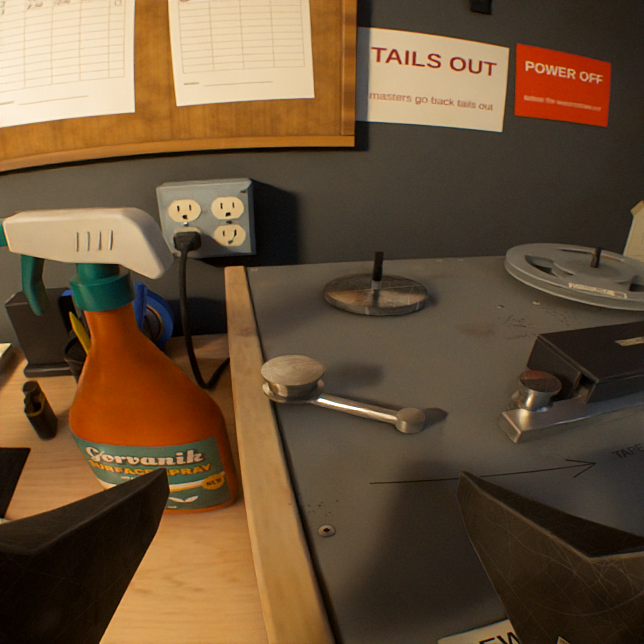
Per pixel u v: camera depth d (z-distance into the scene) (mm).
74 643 59
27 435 379
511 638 99
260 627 215
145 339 250
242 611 226
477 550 94
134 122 436
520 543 78
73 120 419
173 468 270
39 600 54
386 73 465
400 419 204
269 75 435
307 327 316
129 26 372
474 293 378
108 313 222
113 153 446
